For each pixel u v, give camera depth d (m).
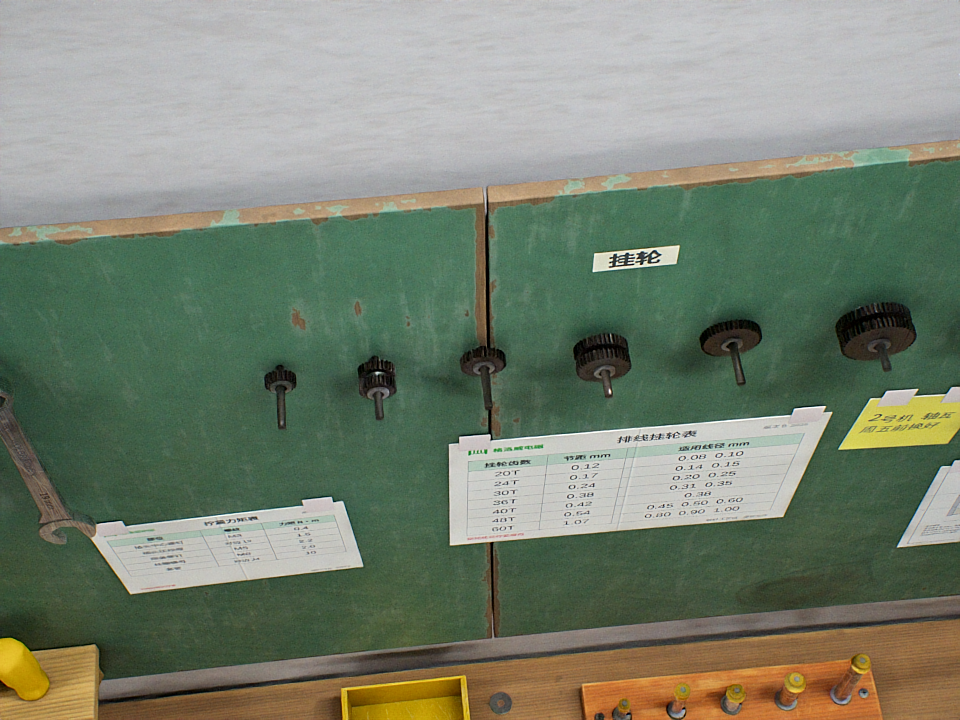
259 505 1.310
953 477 1.400
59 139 0.909
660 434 1.263
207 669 1.769
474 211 0.957
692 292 1.070
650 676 1.822
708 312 1.097
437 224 0.965
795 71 0.922
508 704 1.807
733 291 1.075
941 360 1.199
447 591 1.537
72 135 0.907
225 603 1.503
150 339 1.053
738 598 1.639
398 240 0.976
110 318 1.025
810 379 1.205
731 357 1.099
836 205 0.993
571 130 0.949
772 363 1.176
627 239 1.002
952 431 1.313
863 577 1.617
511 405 1.194
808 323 1.126
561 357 1.134
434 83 0.897
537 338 1.105
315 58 0.868
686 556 1.516
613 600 1.608
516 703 1.809
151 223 0.945
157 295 1.006
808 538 1.505
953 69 0.938
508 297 1.051
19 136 0.904
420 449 1.246
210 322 1.041
